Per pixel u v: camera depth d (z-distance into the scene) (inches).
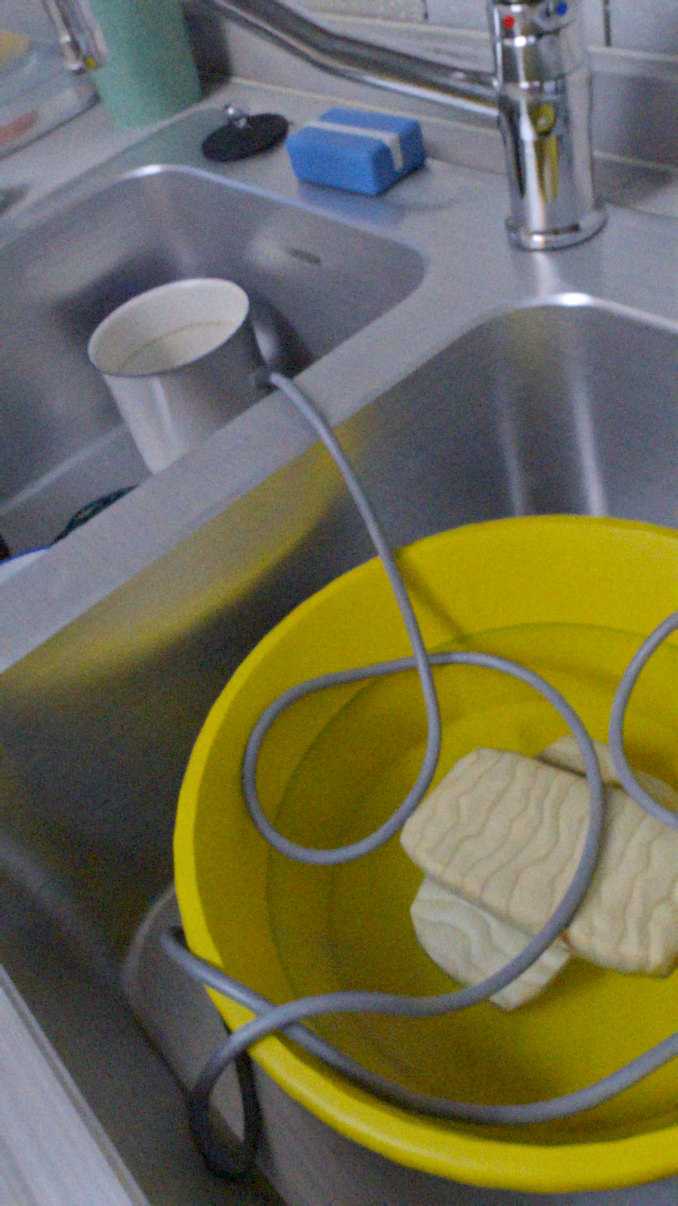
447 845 16.89
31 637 16.88
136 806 19.63
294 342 29.78
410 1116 13.46
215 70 34.06
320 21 19.54
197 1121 13.93
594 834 16.23
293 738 19.04
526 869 16.32
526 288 20.50
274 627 20.06
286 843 17.28
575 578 19.34
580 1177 11.68
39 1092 11.52
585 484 22.68
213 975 14.12
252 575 19.19
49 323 30.40
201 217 30.01
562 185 20.45
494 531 19.21
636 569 18.67
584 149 20.22
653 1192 15.29
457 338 20.10
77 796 18.64
